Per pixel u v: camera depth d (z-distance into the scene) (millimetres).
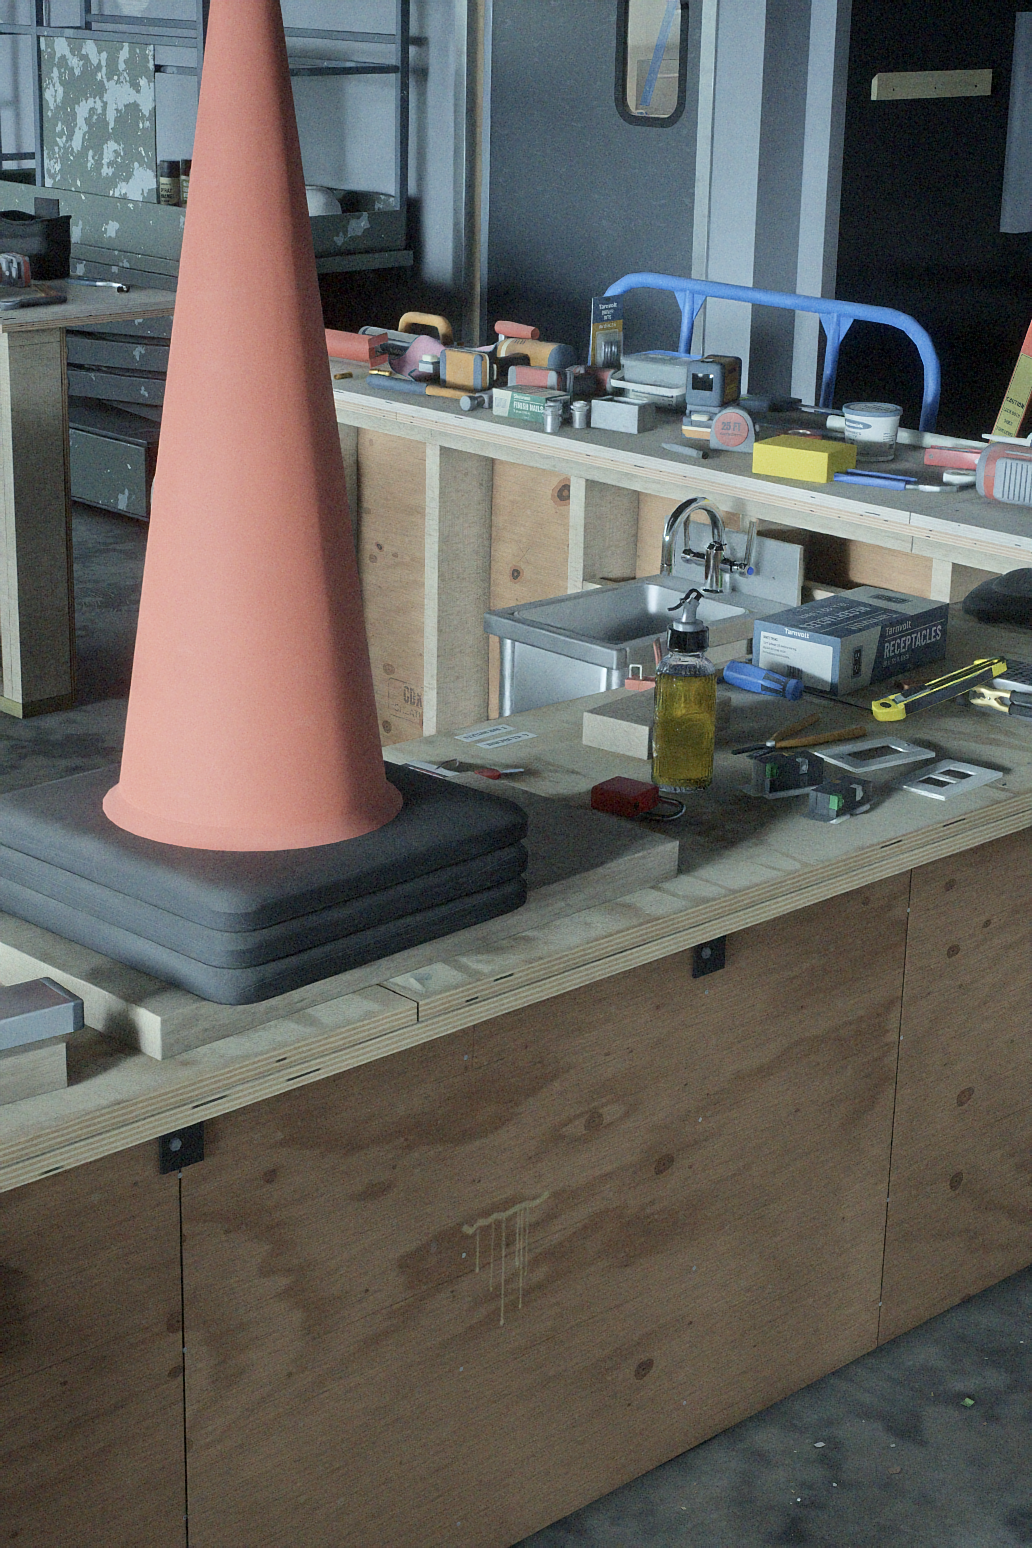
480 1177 2861
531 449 4673
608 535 4717
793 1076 3219
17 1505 2509
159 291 6271
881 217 7105
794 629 3107
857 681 3115
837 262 7022
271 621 2135
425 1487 2921
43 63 7707
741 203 6907
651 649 4042
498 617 4168
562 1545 3076
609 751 2867
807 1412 3363
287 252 2093
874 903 3251
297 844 2165
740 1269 3238
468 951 2303
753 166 6853
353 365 5298
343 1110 2689
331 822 2187
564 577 4933
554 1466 3074
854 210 7020
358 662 2201
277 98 2069
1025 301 7649
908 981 3343
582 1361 3063
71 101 7643
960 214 7340
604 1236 3036
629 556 4769
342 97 7973
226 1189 2601
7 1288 2437
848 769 2823
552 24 7343
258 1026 2138
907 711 2995
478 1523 3001
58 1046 2003
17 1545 2522
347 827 2196
